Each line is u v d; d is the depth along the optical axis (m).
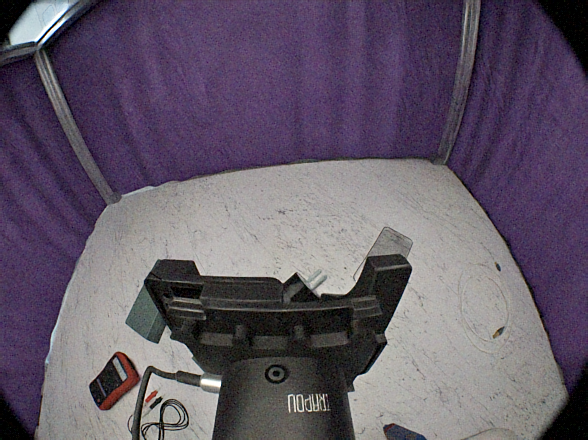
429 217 0.455
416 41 0.333
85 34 0.200
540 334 0.155
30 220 0.258
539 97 0.143
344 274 0.385
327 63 0.420
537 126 0.177
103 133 0.468
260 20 0.320
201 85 0.444
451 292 0.314
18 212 0.211
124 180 0.628
